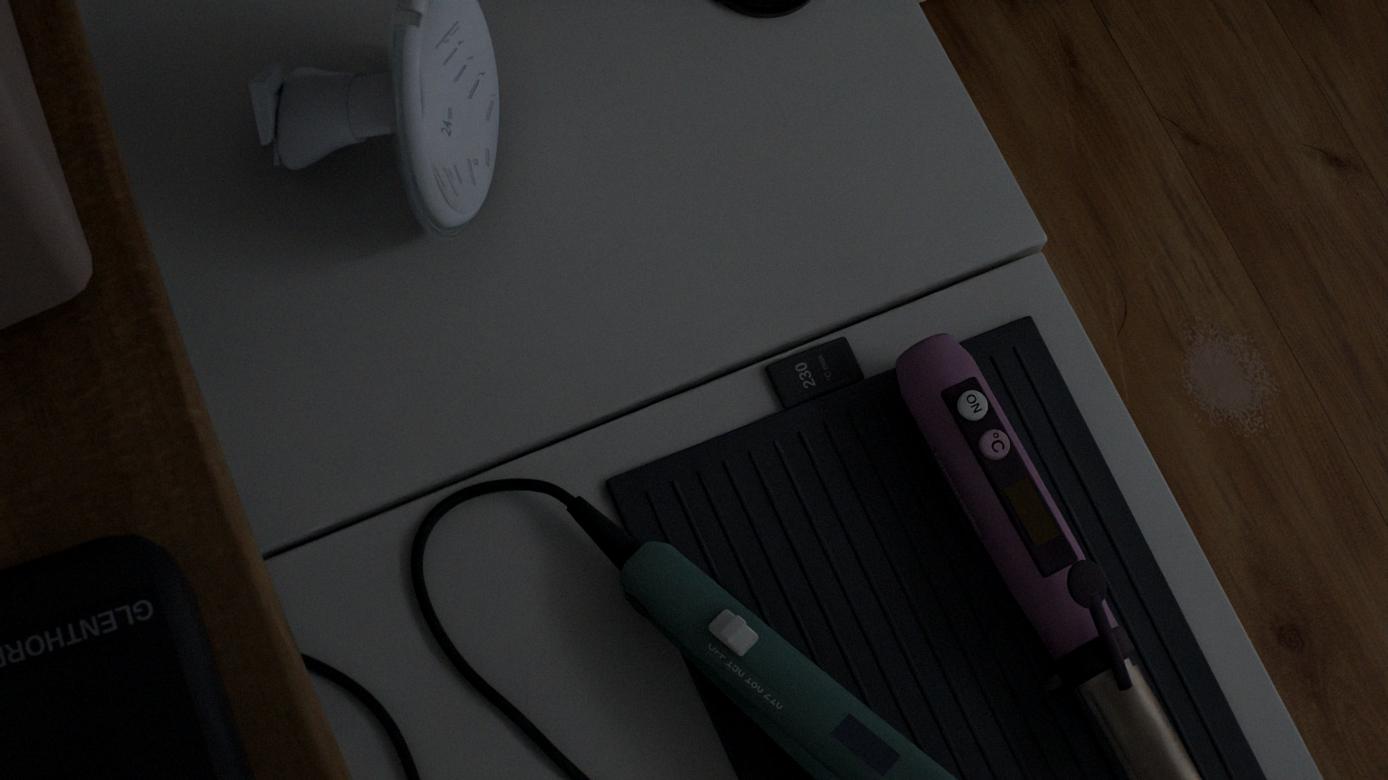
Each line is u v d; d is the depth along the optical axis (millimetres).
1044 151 1731
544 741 676
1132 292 1696
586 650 699
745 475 739
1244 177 1777
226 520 261
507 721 680
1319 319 1736
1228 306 1716
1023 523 715
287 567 680
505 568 703
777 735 687
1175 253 1724
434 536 700
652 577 681
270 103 697
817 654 717
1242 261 1739
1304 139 1814
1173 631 759
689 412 747
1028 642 741
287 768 249
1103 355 1663
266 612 257
